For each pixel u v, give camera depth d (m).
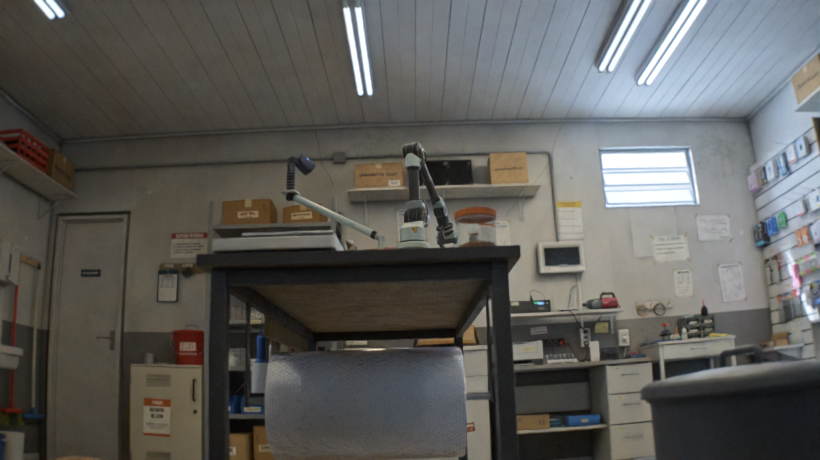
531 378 4.725
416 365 1.663
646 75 4.396
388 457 1.657
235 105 4.856
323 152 5.236
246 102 4.817
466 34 4.007
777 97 4.739
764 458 0.988
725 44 4.087
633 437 4.125
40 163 4.497
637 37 4.038
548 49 4.197
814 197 4.075
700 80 4.607
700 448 1.059
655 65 4.325
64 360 4.846
